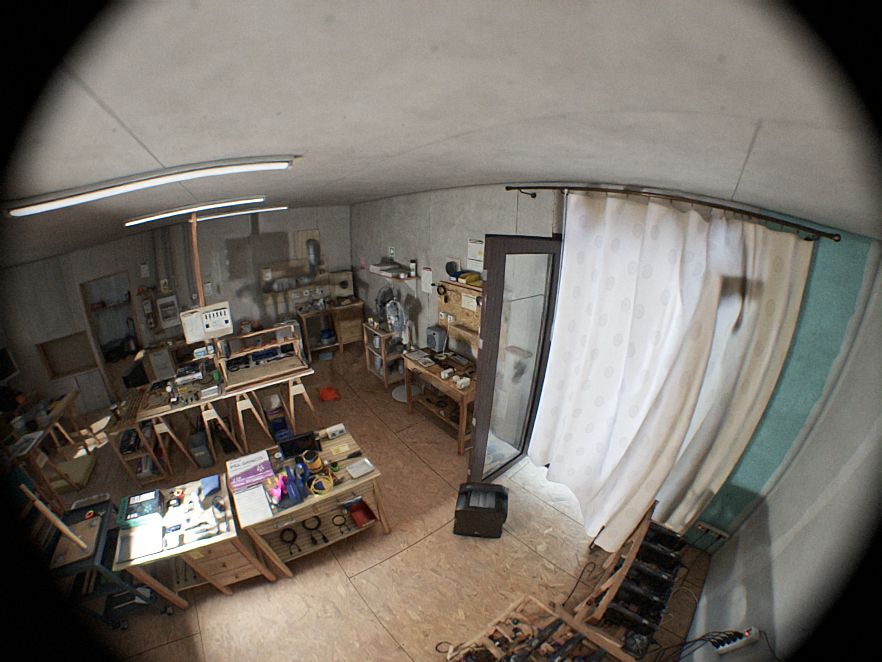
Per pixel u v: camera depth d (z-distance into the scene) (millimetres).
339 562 1550
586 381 1816
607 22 228
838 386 574
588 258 1760
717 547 1177
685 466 1339
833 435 513
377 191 3022
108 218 1022
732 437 1054
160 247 2633
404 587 1430
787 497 692
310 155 1175
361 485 1560
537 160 1339
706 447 1264
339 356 4785
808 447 690
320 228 4456
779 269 770
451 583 1481
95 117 202
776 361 867
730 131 391
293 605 1121
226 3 143
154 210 1411
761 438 1018
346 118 763
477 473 2201
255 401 3322
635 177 1258
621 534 1247
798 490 624
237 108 487
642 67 318
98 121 218
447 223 2935
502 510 1736
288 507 1255
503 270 1666
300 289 4527
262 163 1024
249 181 1487
